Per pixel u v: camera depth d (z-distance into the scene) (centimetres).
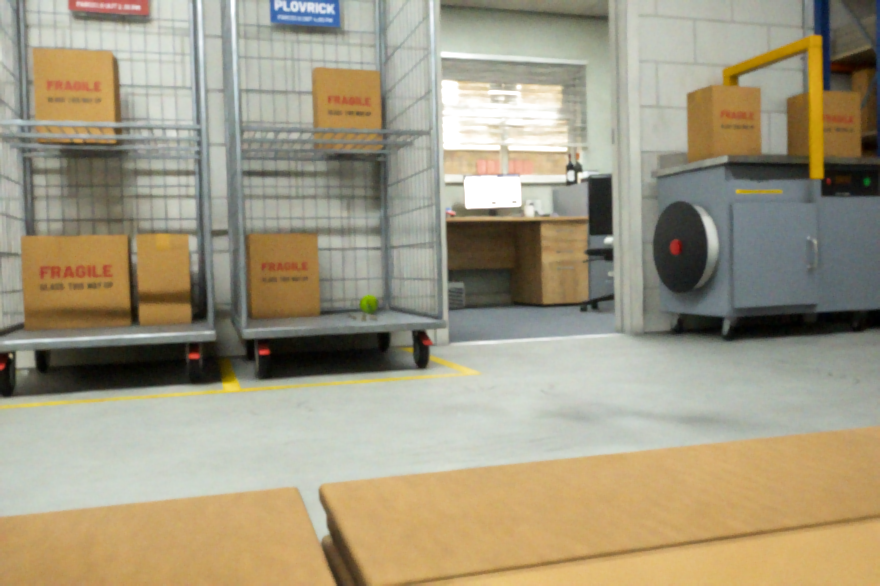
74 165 313.7
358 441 166.4
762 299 340.3
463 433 171.4
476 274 689.0
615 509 21.8
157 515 22.3
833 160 346.1
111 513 22.6
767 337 355.4
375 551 19.1
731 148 351.3
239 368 295.4
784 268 343.3
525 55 698.0
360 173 347.8
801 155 373.3
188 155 319.9
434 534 20.1
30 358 310.5
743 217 336.5
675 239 358.1
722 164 336.4
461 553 18.8
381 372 273.5
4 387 238.1
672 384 230.3
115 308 286.3
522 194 700.1
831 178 351.8
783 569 17.1
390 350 343.9
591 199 548.2
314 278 313.5
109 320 285.8
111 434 180.6
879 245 361.1
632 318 388.8
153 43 321.3
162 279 287.6
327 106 319.0
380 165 345.7
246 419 194.3
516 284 680.5
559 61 701.1
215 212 330.0
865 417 176.7
